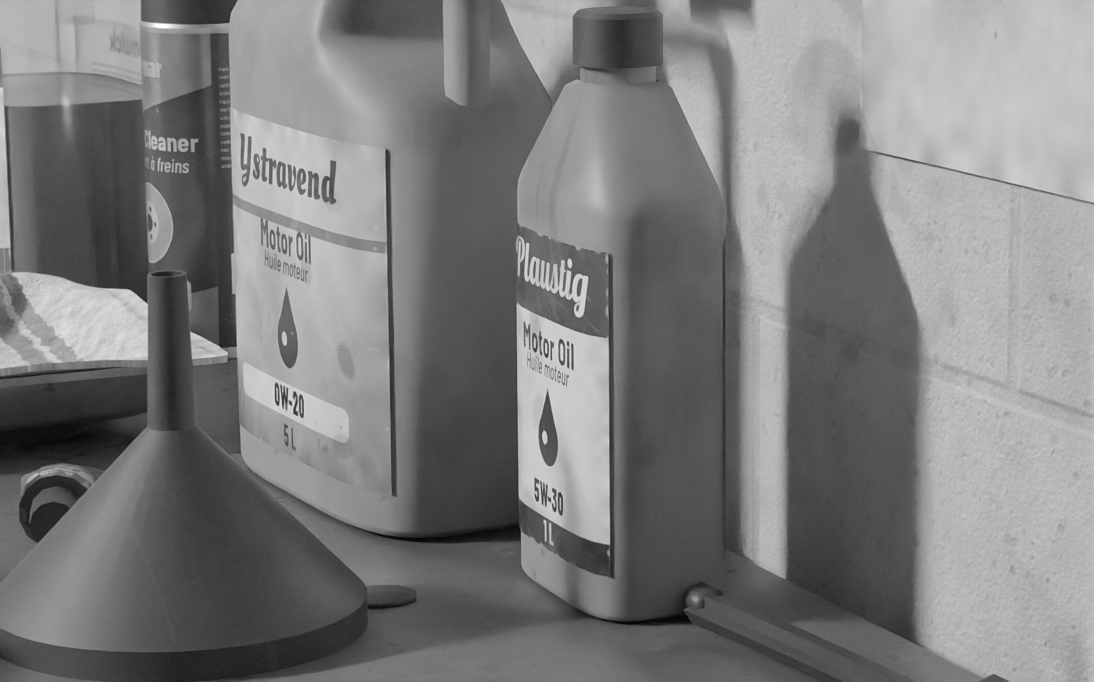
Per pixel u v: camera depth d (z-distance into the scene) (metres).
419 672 1.215
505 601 1.308
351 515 1.418
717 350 1.266
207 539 1.231
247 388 1.514
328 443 1.429
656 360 1.253
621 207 1.241
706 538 1.276
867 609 1.321
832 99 1.311
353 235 1.388
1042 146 1.169
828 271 1.326
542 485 1.310
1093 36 1.134
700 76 1.415
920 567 1.279
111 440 1.600
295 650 1.223
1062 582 1.187
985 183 1.211
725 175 1.402
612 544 1.267
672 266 1.249
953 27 1.217
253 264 1.490
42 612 1.227
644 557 1.267
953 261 1.237
